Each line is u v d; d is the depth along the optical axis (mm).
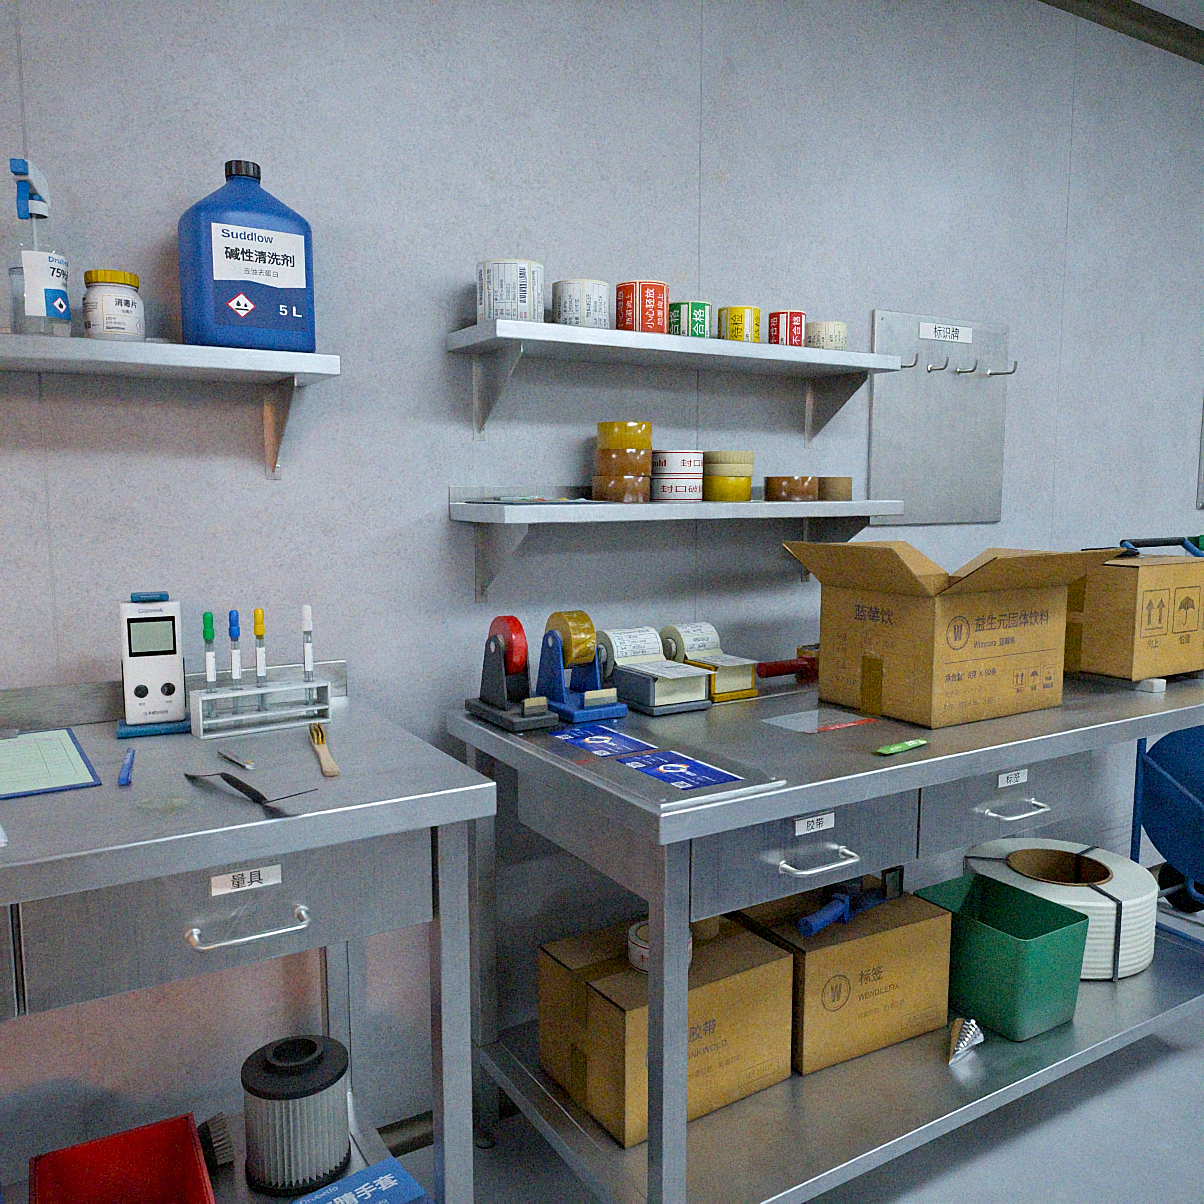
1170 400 2888
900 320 2288
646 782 1326
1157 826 2629
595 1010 1563
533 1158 1803
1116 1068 2081
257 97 1551
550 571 1897
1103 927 2017
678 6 1921
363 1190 1338
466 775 1197
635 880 1390
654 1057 1302
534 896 1949
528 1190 1721
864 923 1793
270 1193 1418
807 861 1386
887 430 2300
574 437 1896
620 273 1913
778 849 1356
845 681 1783
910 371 2320
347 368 1663
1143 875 2154
